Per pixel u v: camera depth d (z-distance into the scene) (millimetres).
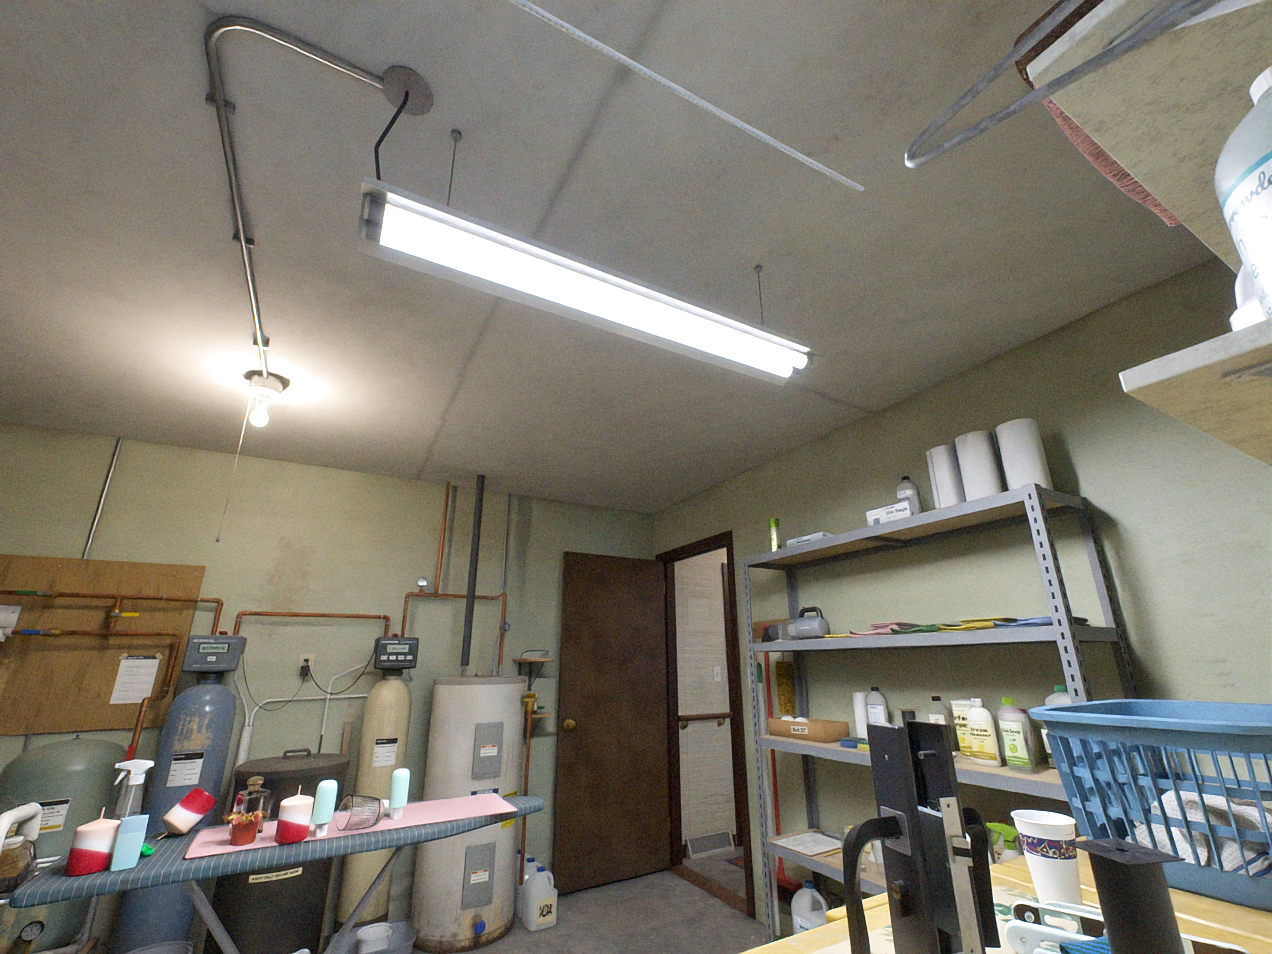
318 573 3152
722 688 4315
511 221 1502
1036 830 814
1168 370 424
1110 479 1814
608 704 3628
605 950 2576
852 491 2720
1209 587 1577
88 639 2600
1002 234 1570
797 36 1069
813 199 1442
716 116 1221
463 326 1961
